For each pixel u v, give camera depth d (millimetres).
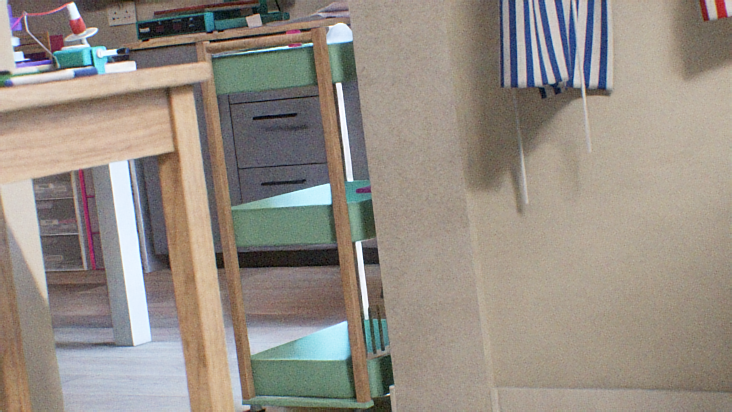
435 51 3186
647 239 3031
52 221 6805
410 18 3205
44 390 2357
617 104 3024
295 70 3413
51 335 2371
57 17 7280
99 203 4880
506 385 3232
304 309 5176
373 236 3433
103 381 4433
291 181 5972
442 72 3185
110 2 7108
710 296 2982
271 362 3553
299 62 3404
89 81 1846
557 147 3101
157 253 6412
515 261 3182
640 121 3005
